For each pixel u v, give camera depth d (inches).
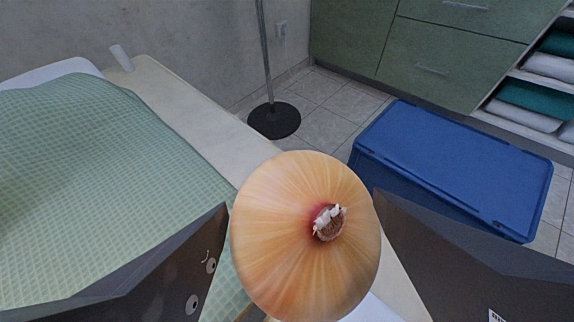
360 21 49.61
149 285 2.25
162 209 10.75
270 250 3.17
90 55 30.44
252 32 48.10
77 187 11.88
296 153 4.24
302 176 3.71
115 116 14.31
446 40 40.66
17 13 24.00
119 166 12.70
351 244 3.44
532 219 24.03
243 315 11.01
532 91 39.21
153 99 18.35
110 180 12.14
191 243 2.94
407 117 35.38
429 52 43.84
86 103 13.72
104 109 14.13
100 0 28.22
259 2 33.57
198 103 17.59
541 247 33.28
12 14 23.79
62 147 12.53
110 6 29.22
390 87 57.34
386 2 43.63
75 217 10.88
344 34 54.37
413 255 2.82
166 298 2.46
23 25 24.75
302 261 3.17
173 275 2.59
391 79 53.11
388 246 9.89
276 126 52.22
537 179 27.02
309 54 66.60
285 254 3.14
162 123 15.11
